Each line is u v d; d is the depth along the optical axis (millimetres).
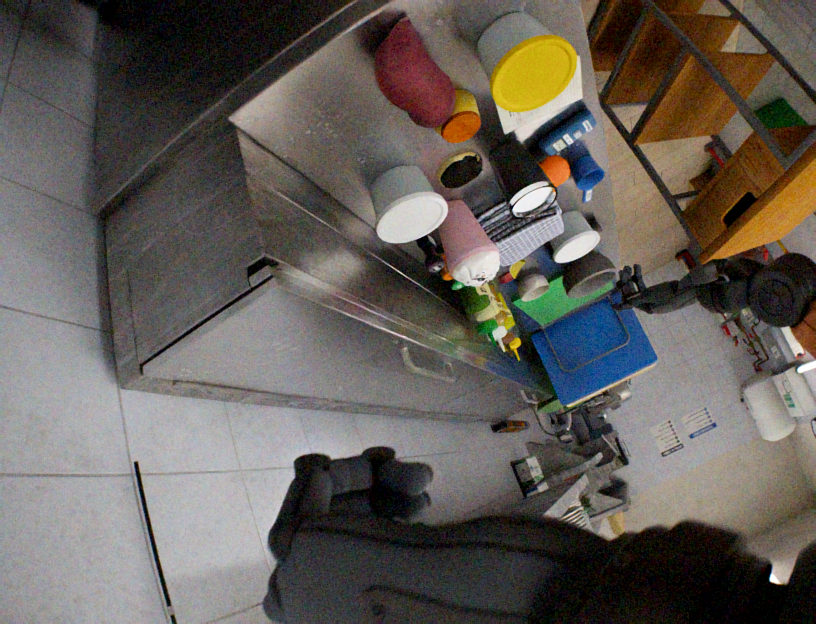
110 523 489
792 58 2231
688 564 71
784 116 2554
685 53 1325
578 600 78
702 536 77
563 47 526
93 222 670
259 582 644
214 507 646
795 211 1403
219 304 511
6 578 351
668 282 575
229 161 557
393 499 166
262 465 782
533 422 3127
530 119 749
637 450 4696
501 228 943
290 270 532
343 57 531
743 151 1252
